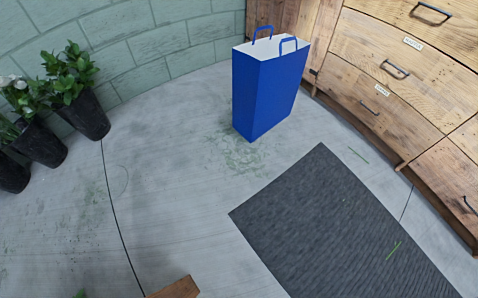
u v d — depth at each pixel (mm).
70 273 405
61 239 475
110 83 839
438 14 261
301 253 499
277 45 634
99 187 637
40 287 345
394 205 573
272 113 718
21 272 355
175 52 982
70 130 824
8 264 357
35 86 374
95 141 797
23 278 345
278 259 494
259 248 519
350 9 496
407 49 399
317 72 830
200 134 816
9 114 489
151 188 648
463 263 356
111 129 848
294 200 617
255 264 490
